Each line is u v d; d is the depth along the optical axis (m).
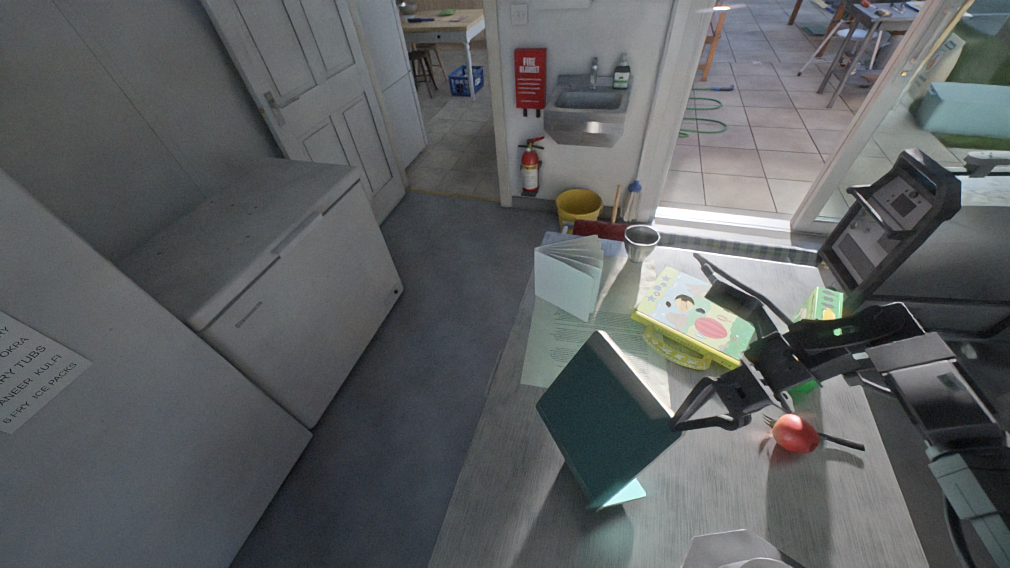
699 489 0.610
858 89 3.656
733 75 4.171
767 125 3.301
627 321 0.855
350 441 1.629
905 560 0.528
